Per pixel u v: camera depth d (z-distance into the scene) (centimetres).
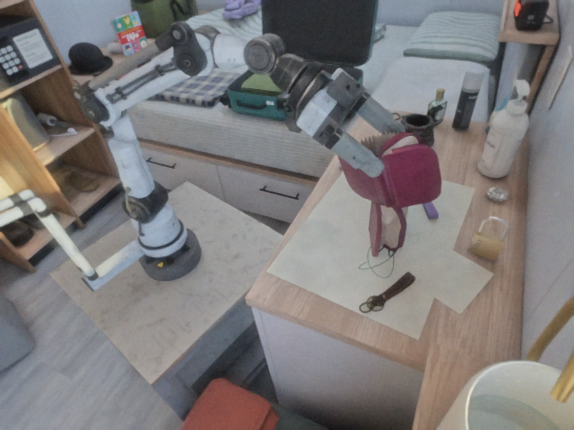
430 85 149.5
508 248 70.0
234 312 90.0
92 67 205.5
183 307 88.3
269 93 151.8
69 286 95.8
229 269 95.4
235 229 105.8
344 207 81.8
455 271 67.2
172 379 116.2
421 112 129.1
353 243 74.0
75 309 165.0
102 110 63.4
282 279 69.2
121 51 224.6
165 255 90.3
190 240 97.8
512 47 144.5
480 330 58.8
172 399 84.3
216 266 96.5
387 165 50.7
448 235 73.5
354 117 151.4
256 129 154.9
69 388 139.4
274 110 149.7
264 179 169.1
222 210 112.1
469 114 96.0
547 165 70.2
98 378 141.2
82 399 136.0
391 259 70.4
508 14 104.0
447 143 96.1
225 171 177.5
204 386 110.2
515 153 80.1
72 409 133.7
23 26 150.6
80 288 95.0
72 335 155.6
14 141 165.9
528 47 96.7
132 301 90.7
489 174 84.4
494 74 171.0
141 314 87.8
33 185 191.0
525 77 100.6
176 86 184.0
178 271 93.0
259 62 48.9
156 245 88.7
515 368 26.4
